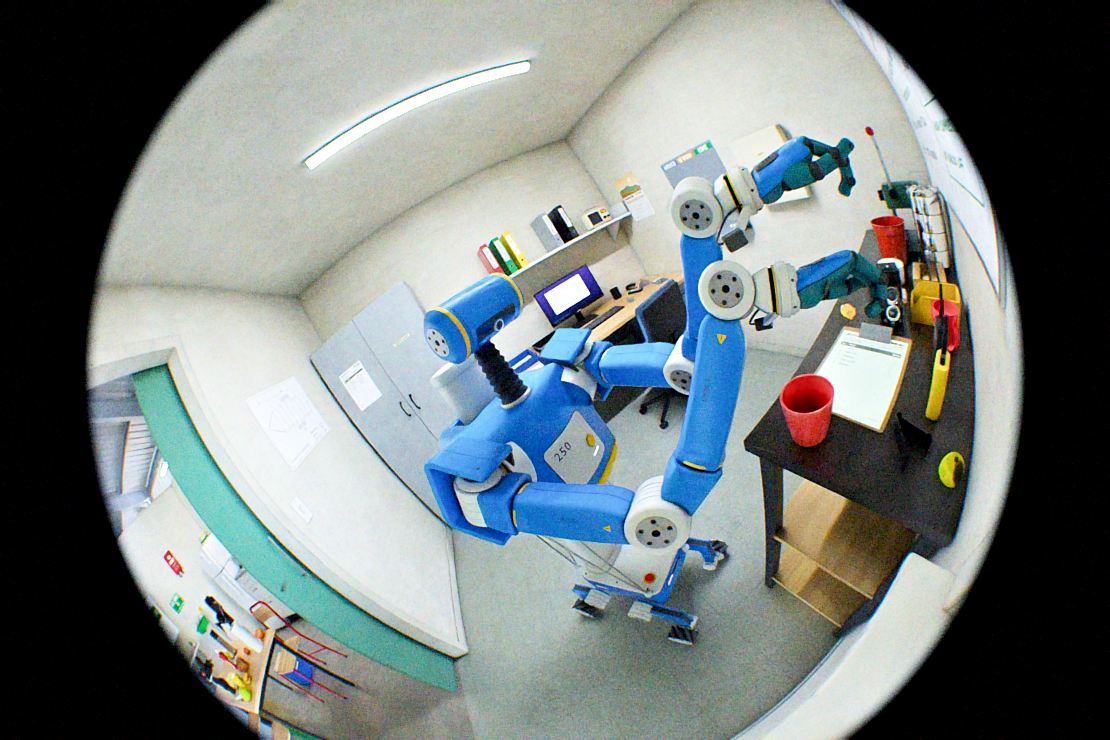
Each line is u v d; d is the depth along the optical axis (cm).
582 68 115.6
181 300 50.3
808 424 36.4
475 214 229.5
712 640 70.9
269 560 60.1
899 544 25.7
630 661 79.7
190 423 50.5
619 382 71.3
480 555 183.9
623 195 237.0
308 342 178.8
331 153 79.6
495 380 64.2
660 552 36.1
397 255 214.9
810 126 68.8
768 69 60.7
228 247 69.8
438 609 126.1
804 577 60.1
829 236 102.7
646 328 167.0
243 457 69.8
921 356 27.6
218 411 64.4
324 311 200.7
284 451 99.2
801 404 43.8
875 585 24.3
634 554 98.5
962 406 13.1
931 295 27.8
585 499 42.6
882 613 7.2
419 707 75.1
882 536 31.9
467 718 68.2
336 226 148.0
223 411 67.7
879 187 55.7
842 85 34.0
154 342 30.9
